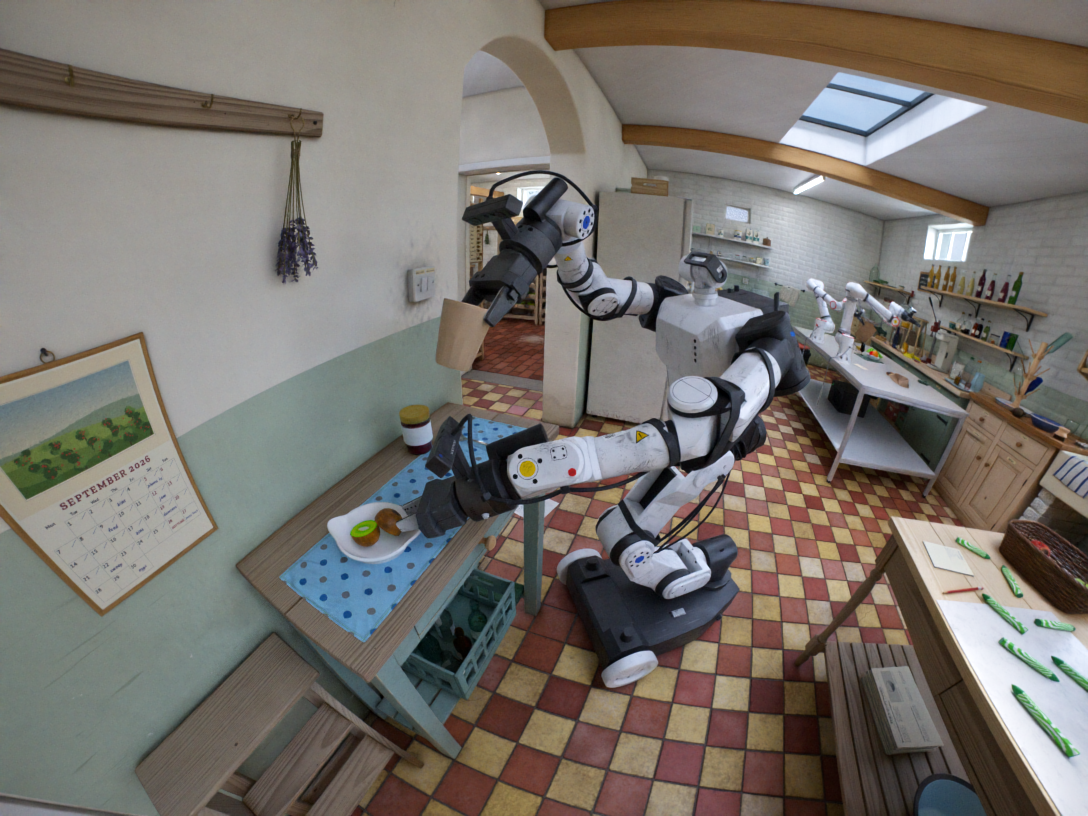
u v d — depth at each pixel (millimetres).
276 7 274
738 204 4301
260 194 421
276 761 411
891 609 1084
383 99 574
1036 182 920
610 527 1038
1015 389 1233
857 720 611
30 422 170
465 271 3383
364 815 543
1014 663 263
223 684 397
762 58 1089
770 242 4226
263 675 453
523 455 531
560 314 2472
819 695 841
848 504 1869
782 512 1884
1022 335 1303
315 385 661
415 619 486
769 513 1890
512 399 3245
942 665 363
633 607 1220
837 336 2283
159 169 250
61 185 156
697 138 2532
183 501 384
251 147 366
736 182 4166
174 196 284
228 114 296
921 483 1955
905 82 804
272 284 509
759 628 1204
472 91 2333
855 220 3581
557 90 1509
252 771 419
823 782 559
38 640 160
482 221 554
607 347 2678
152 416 327
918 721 502
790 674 963
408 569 560
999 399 1374
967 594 420
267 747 474
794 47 779
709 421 506
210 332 411
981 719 242
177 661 332
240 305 456
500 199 491
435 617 609
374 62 500
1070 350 942
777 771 636
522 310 6259
